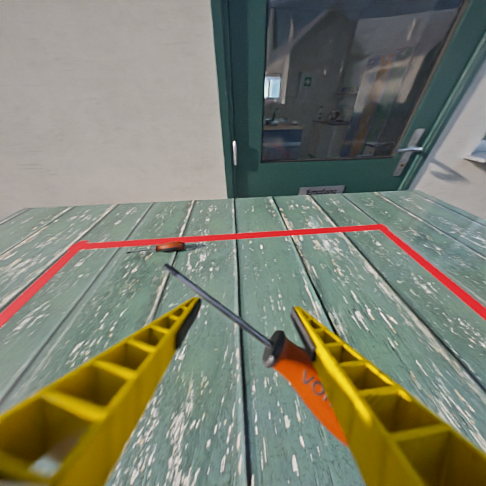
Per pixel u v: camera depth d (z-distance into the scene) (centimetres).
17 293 36.3
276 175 86.9
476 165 95.1
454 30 61.7
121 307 33.6
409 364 25.9
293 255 44.7
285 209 64.3
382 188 98.1
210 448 19.7
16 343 28.6
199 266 42.0
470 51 65.4
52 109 62.5
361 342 28.3
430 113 77.0
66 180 77.5
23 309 33.4
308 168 86.4
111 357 5.1
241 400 22.9
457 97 73.5
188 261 43.3
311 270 40.7
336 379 5.2
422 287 36.7
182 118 68.2
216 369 25.6
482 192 107.2
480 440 20.0
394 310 32.7
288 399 22.9
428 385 24.0
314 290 36.3
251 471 18.5
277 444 19.9
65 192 80.6
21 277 39.7
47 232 53.8
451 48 64.3
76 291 36.6
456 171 96.1
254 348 27.8
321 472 18.4
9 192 78.0
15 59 54.4
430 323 30.7
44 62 55.4
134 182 81.2
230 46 58.6
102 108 63.8
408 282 37.7
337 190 95.6
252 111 69.6
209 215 61.3
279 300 34.5
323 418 7.2
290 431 20.7
